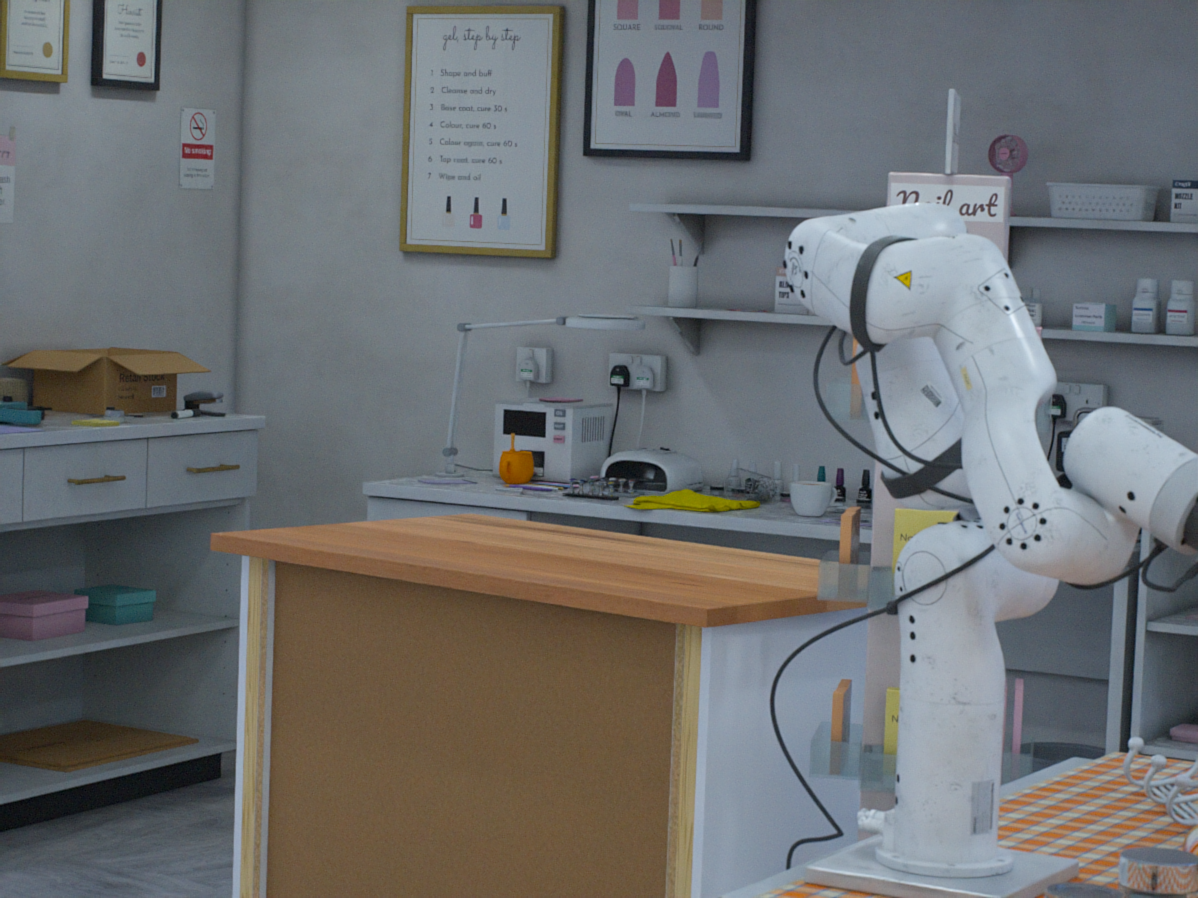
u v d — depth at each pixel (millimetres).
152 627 7014
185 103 7721
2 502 6375
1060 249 6825
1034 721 6920
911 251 2538
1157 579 6176
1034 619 6842
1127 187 6572
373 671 4917
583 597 4516
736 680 4470
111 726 7266
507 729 4720
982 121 6902
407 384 7732
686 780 4457
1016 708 4265
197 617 7207
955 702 2648
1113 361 6777
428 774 4841
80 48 7336
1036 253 6854
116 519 7385
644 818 4537
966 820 2658
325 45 7801
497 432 7287
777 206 7176
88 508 6631
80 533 7417
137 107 7549
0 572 7162
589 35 7377
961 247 2550
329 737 4993
